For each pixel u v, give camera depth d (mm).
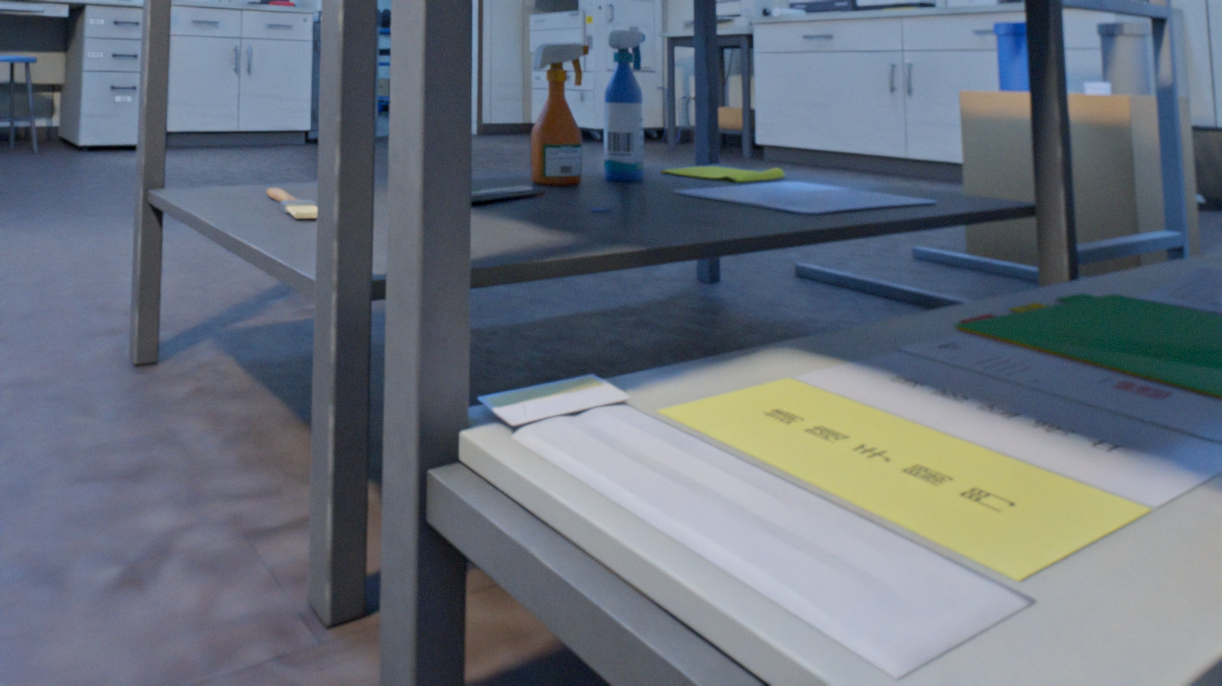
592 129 5320
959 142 3488
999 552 378
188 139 4397
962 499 426
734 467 448
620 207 1066
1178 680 297
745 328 1339
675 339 1276
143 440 887
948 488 437
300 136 4697
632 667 345
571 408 519
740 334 1307
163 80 1155
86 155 3775
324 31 650
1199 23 3305
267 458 853
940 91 3566
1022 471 458
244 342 1222
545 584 393
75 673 540
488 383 1079
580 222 949
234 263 1728
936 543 386
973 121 1957
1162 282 927
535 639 584
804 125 4113
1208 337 711
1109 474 457
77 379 1056
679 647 337
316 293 635
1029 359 648
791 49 4201
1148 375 613
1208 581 359
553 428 493
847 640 315
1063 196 1137
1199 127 2809
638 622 352
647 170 1513
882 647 311
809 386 581
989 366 630
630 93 1346
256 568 661
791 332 1322
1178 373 619
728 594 344
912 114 3663
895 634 318
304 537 707
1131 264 1687
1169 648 315
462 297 507
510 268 729
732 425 512
